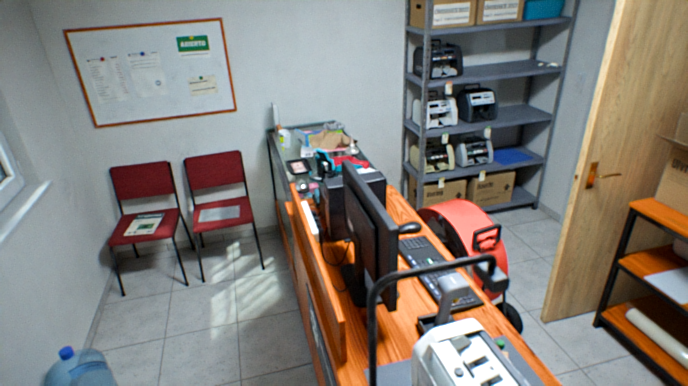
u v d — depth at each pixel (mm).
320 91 3181
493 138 3753
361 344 1298
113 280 3162
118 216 3239
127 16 2663
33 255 2121
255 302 2865
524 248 3239
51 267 2282
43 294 2155
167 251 3463
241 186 3374
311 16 2927
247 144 3230
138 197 3104
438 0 2745
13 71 2221
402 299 1464
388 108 3378
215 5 2754
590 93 2992
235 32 2856
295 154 3363
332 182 1703
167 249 3463
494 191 3565
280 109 3169
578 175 2095
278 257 3307
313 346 2083
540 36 3397
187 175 3141
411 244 1714
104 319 2798
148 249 3421
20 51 2331
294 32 2947
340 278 1582
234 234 3551
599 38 2863
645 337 2256
